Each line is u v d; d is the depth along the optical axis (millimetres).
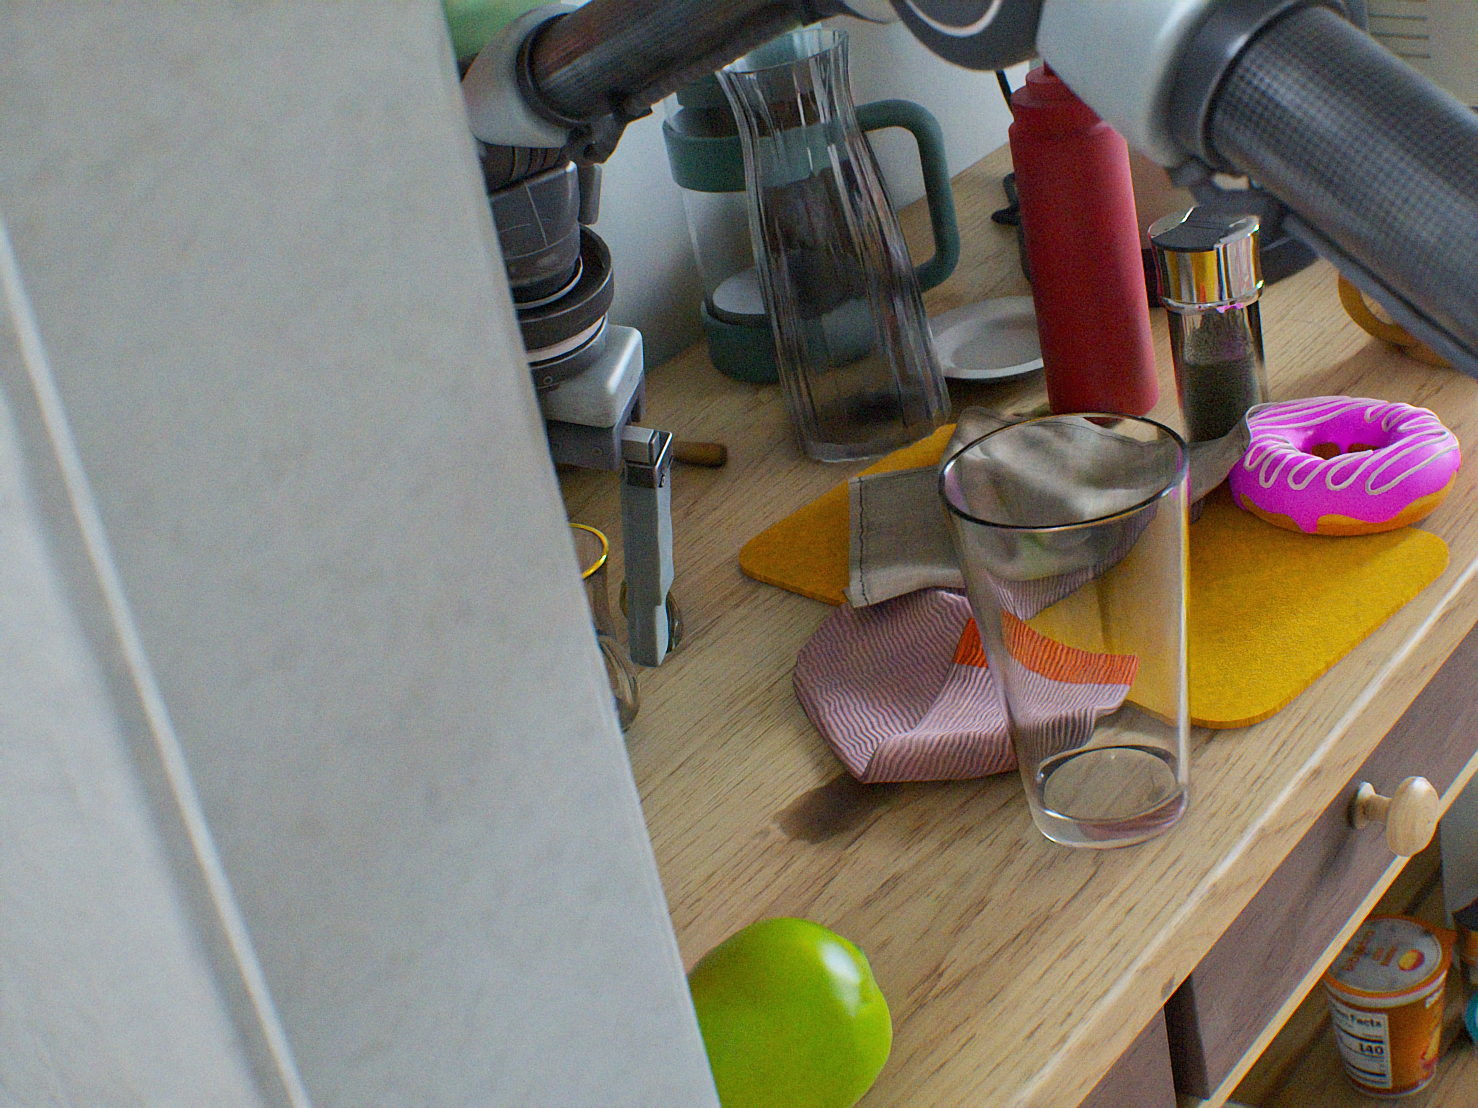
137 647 402
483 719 473
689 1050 540
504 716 478
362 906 451
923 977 815
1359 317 1162
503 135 758
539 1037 498
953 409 1229
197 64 395
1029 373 1246
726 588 1093
